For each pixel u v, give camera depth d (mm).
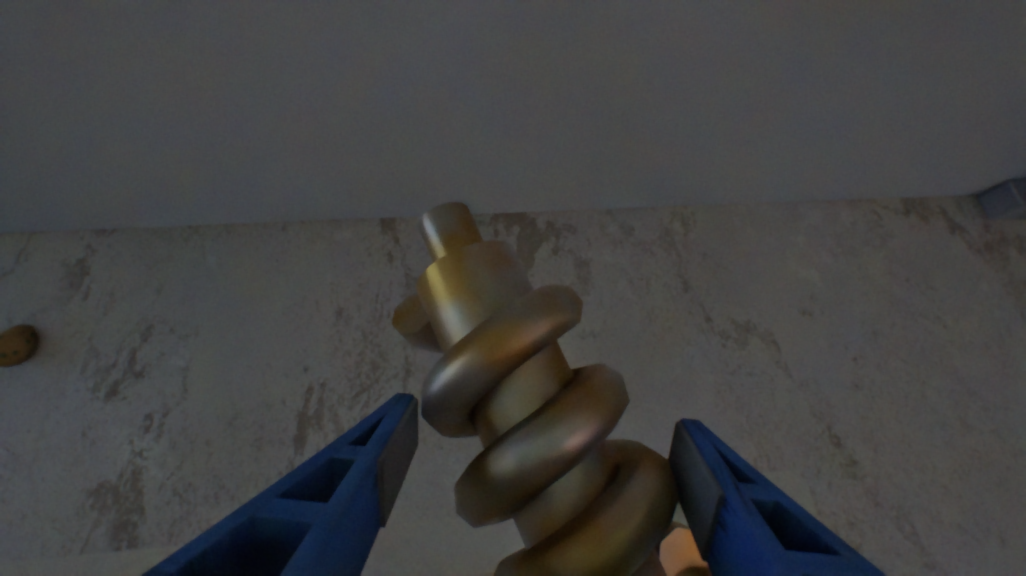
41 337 295
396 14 182
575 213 360
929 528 289
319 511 57
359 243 337
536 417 75
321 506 58
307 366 301
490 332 78
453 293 91
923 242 373
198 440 279
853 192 372
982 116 283
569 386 82
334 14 180
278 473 275
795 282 350
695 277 346
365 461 68
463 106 237
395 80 216
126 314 305
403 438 81
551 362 88
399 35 192
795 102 256
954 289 358
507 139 267
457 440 290
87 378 288
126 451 274
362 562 66
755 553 57
